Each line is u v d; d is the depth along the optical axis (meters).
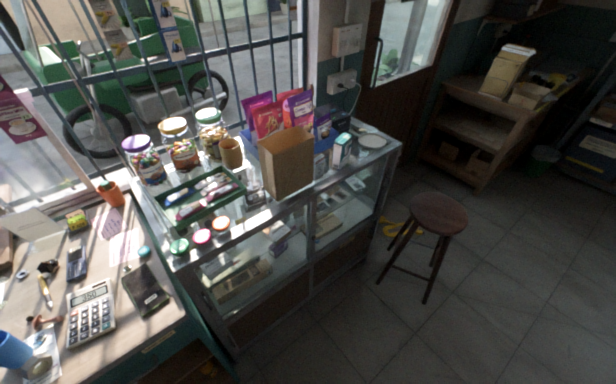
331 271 1.616
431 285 1.538
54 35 0.747
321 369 1.412
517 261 1.874
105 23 0.684
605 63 2.260
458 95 2.079
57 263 0.801
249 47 1.113
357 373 1.399
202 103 3.214
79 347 0.652
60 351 0.646
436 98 2.254
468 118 2.364
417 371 1.405
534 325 1.568
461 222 1.296
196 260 0.768
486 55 2.243
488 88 1.908
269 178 0.877
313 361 1.439
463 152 2.515
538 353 1.463
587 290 1.720
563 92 1.966
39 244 0.869
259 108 0.993
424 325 1.569
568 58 2.417
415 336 1.527
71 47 2.987
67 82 0.827
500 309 1.635
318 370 1.409
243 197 1.172
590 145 2.272
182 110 3.097
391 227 2.079
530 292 1.711
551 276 1.791
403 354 1.462
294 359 1.446
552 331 1.544
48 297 0.731
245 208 1.335
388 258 1.893
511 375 1.391
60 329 0.682
